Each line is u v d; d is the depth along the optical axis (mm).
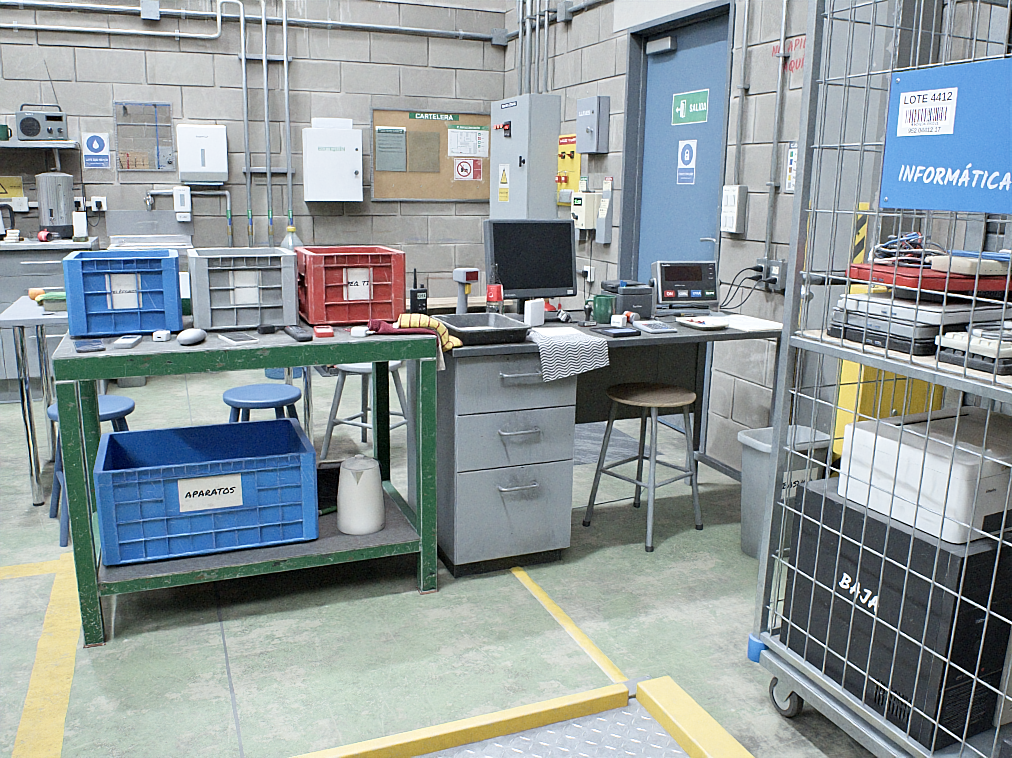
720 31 3763
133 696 2003
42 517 3069
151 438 2605
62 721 1895
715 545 2945
